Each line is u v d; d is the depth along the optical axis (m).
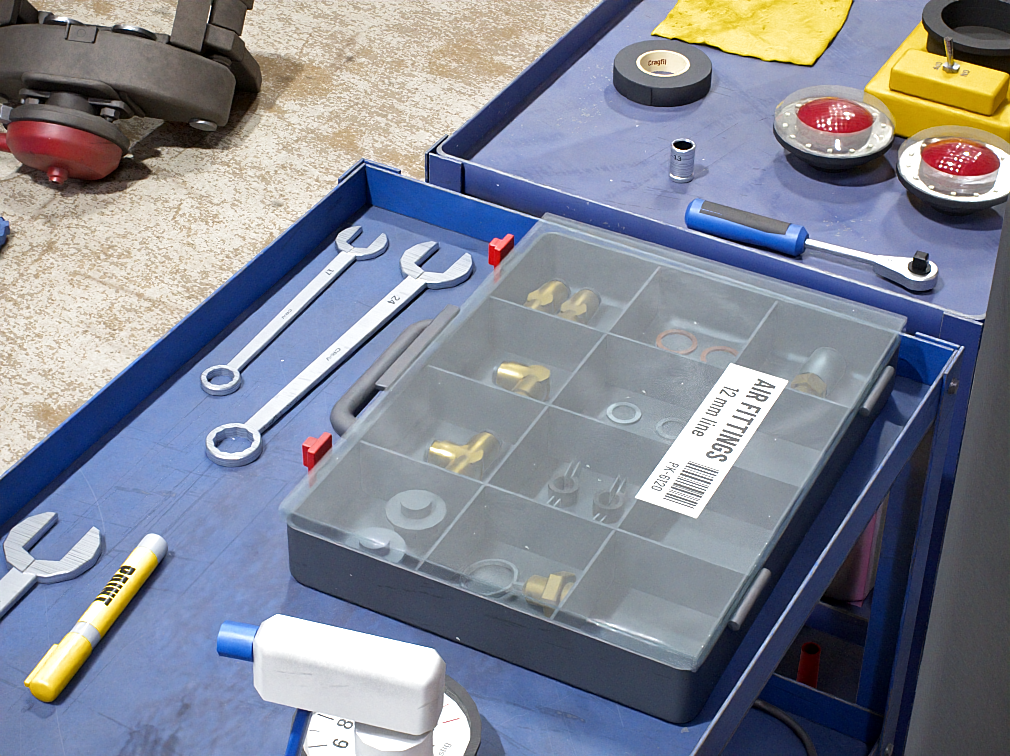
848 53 1.896
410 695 0.916
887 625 1.610
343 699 0.928
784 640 1.251
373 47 3.571
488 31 3.620
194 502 1.361
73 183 3.228
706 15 1.943
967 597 0.480
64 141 3.092
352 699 0.927
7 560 1.305
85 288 3.012
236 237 3.118
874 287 1.559
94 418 1.396
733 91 1.841
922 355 1.455
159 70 3.172
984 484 0.462
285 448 1.405
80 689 1.230
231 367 1.463
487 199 1.699
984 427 0.462
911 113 1.762
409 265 1.562
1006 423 0.448
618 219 1.643
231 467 1.389
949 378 1.426
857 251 1.619
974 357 1.542
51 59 3.175
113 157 3.149
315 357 1.483
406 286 1.542
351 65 3.522
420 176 3.255
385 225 1.615
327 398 1.447
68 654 1.229
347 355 1.480
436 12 3.671
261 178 3.245
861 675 1.652
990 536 0.465
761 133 1.786
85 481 1.376
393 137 3.344
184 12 3.194
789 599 1.297
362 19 3.648
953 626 0.489
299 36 3.598
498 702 1.226
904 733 1.783
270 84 3.470
